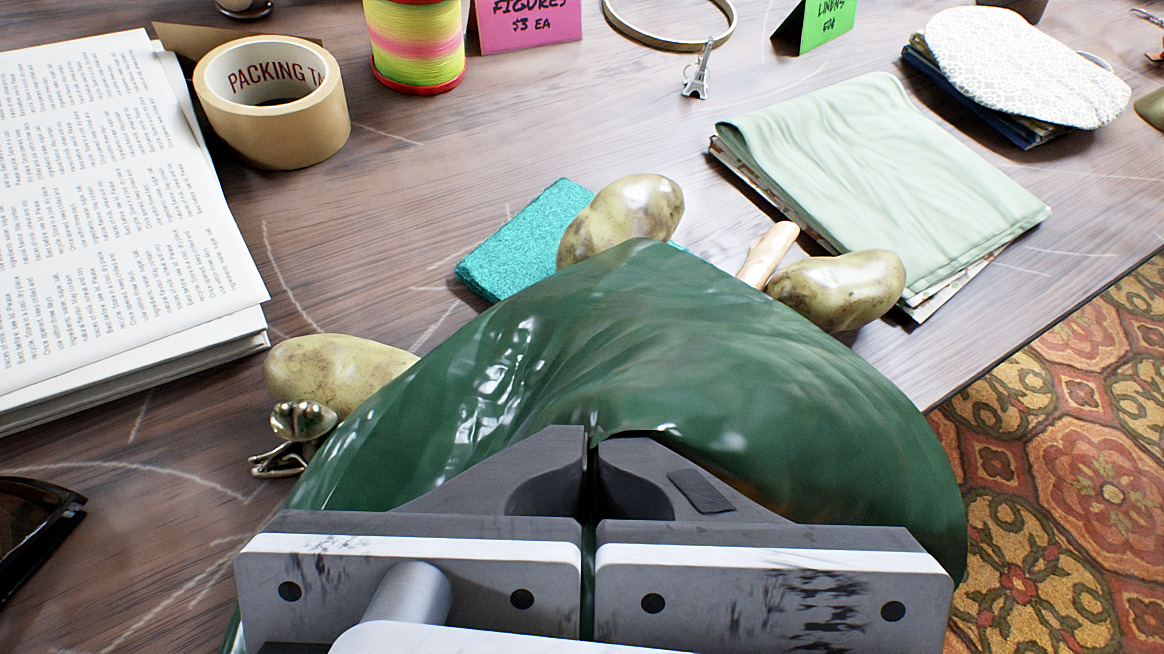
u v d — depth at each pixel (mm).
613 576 74
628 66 576
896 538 79
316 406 274
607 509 128
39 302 330
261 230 410
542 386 250
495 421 264
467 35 571
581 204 448
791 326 256
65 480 305
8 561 254
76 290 338
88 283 341
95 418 324
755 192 497
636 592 74
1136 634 1085
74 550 288
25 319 324
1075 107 569
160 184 388
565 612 75
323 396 299
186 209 379
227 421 332
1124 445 1316
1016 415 1324
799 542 78
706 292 283
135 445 319
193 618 278
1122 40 745
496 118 508
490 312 301
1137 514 1223
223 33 454
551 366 258
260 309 347
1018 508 1197
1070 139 603
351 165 455
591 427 152
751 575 73
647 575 73
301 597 76
